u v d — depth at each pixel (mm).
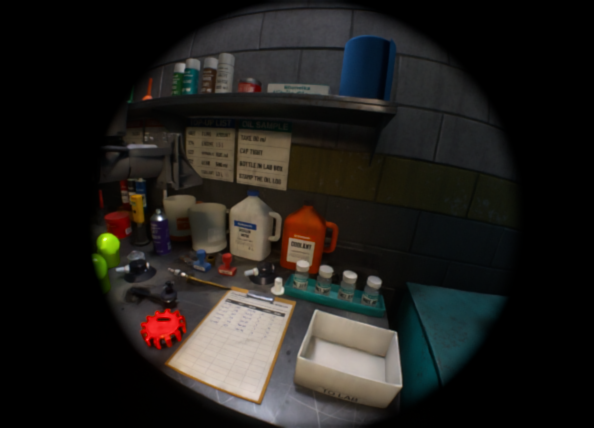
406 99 686
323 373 329
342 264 871
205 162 945
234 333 455
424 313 561
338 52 693
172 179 324
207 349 399
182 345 394
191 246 847
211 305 537
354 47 519
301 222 715
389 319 946
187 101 635
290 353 430
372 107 517
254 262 796
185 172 359
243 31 741
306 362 333
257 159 879
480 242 751
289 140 824
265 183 900
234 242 805
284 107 609
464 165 695
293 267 770
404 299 716
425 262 830
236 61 785
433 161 724
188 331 438
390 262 868
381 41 489
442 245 794
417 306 592
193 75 707
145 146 277
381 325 544
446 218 763
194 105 664
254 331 471
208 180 974
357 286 723
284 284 683
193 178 381
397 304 914
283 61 745
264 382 351
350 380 315
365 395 316
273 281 683
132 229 906
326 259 898
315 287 631
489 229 729
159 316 425
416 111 688
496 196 690
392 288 902
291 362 408
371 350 445
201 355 381
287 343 456
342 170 812
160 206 1102
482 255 761
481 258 765
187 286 594
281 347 442
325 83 737
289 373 381
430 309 580
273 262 815
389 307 932
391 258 862
